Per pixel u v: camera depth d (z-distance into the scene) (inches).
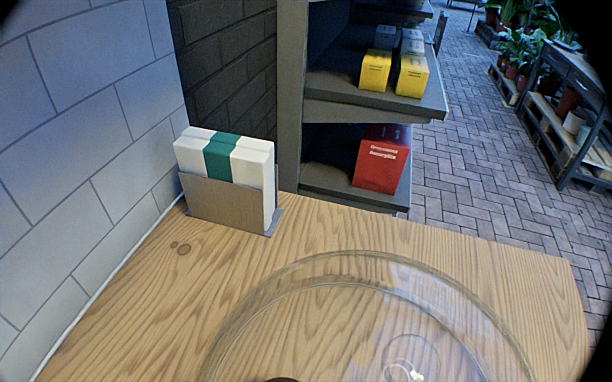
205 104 19.74
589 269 57.31
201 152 13.98
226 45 20.33
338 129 52.23
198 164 14.59
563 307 13.09
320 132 51.37
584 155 68.11
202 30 17.24
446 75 142.64
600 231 65.79
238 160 13.56
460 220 68.31
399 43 44.30
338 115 32.89
